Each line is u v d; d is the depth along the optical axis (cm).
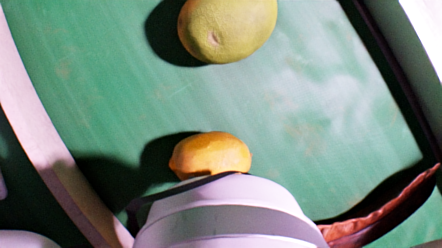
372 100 28.5
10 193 17.5
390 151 27.6
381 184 26.4
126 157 21.7
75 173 18.5
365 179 26.2
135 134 22.5
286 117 26.0
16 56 20.1
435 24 26.8
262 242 7.0
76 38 23.2
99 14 24.2
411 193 24.2
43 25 22.6
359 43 29.7
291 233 7.9
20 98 16.9
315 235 8.5
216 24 21.4
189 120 24.0
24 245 6.2
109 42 23.9
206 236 7.2
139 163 21.9
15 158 18.7
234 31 21.6
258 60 26.8
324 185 25.1
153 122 23.2
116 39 24.1
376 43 30.3
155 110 23.5
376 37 31.3
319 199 24.6
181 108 24.1
